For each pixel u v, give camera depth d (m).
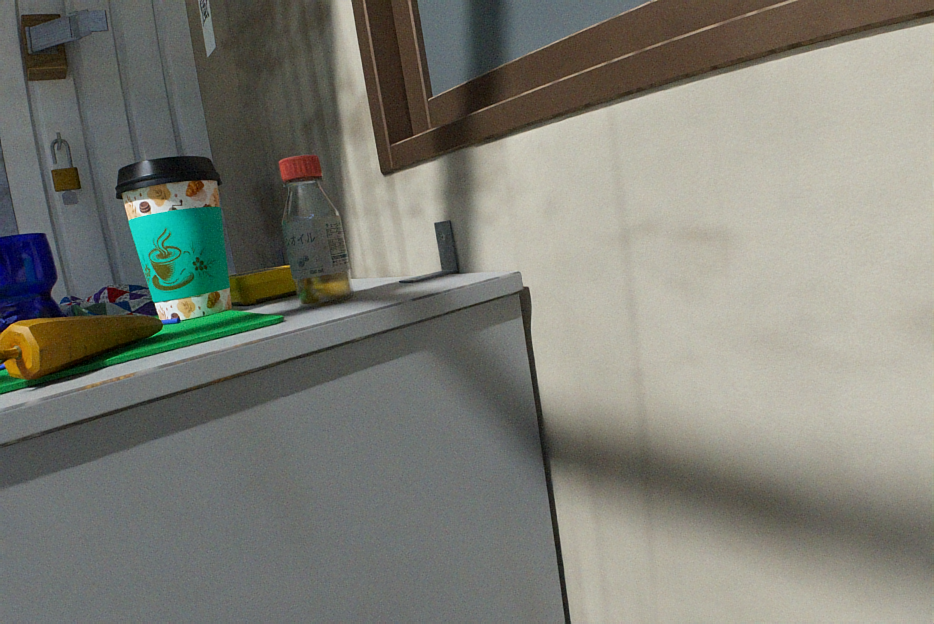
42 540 0.247
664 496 0.404
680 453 0.385
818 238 0.286
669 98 0.333
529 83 0.448
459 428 0.418
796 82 0.276
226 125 0.913
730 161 0.314
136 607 0.275
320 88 0.648
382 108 0.557
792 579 0.338
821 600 0.324
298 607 0.336
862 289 0.275
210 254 0.462
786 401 0.320
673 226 0.351
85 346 0.298
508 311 0.448
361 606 0.366
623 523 0.441
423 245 0.562
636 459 0.417
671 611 0.421
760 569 0.354
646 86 0.339
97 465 0.265
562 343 0.447
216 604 0.303
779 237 0.302
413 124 0.574
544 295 0.450
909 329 0.261
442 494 0.409
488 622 0.443
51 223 0.842
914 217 0.248
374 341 0.368
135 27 0.906
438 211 0.531
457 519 0.419
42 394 0.251
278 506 0.328
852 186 0.267
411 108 0.570
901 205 0.252
